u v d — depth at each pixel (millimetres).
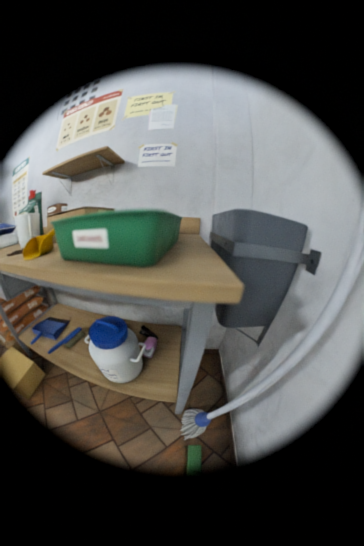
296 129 158
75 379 541
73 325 744
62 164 405
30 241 215
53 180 596
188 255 248
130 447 260
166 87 351
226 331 795
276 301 286
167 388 467
